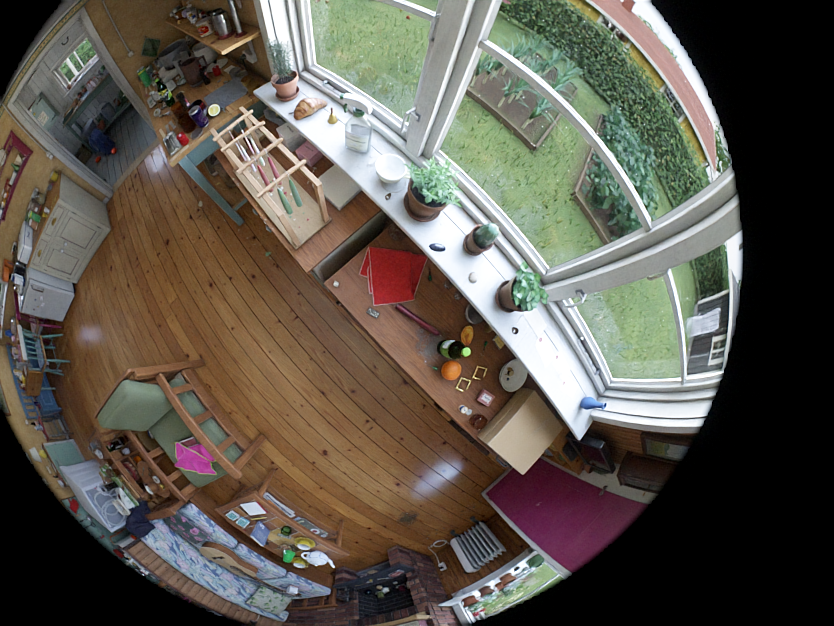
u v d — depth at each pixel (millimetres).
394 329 942
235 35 720
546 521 505
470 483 1304
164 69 1116
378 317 953
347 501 1282
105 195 1821
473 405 857
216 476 988
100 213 1700
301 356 1597
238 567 571
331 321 1662
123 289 1660
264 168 1030
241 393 1509
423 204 716
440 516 1206
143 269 1715
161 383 986
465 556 722
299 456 1395
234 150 1010
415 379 892
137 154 2048
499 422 769
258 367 1566
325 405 1512
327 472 1363
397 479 1347
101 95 1748
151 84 1162
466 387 879
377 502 1280
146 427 962
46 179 929
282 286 1715
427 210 693
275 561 805
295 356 1596
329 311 1679
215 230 1829
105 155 2001
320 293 1708
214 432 1094
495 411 844
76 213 1282
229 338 1610
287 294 1702
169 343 1571
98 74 1403
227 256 1761
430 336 935
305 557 753
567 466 792
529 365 680
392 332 939
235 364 1564
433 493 1294
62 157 1015
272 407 1494
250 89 1010
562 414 618
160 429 1038
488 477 1308
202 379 1516
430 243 784
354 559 1030
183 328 1609
